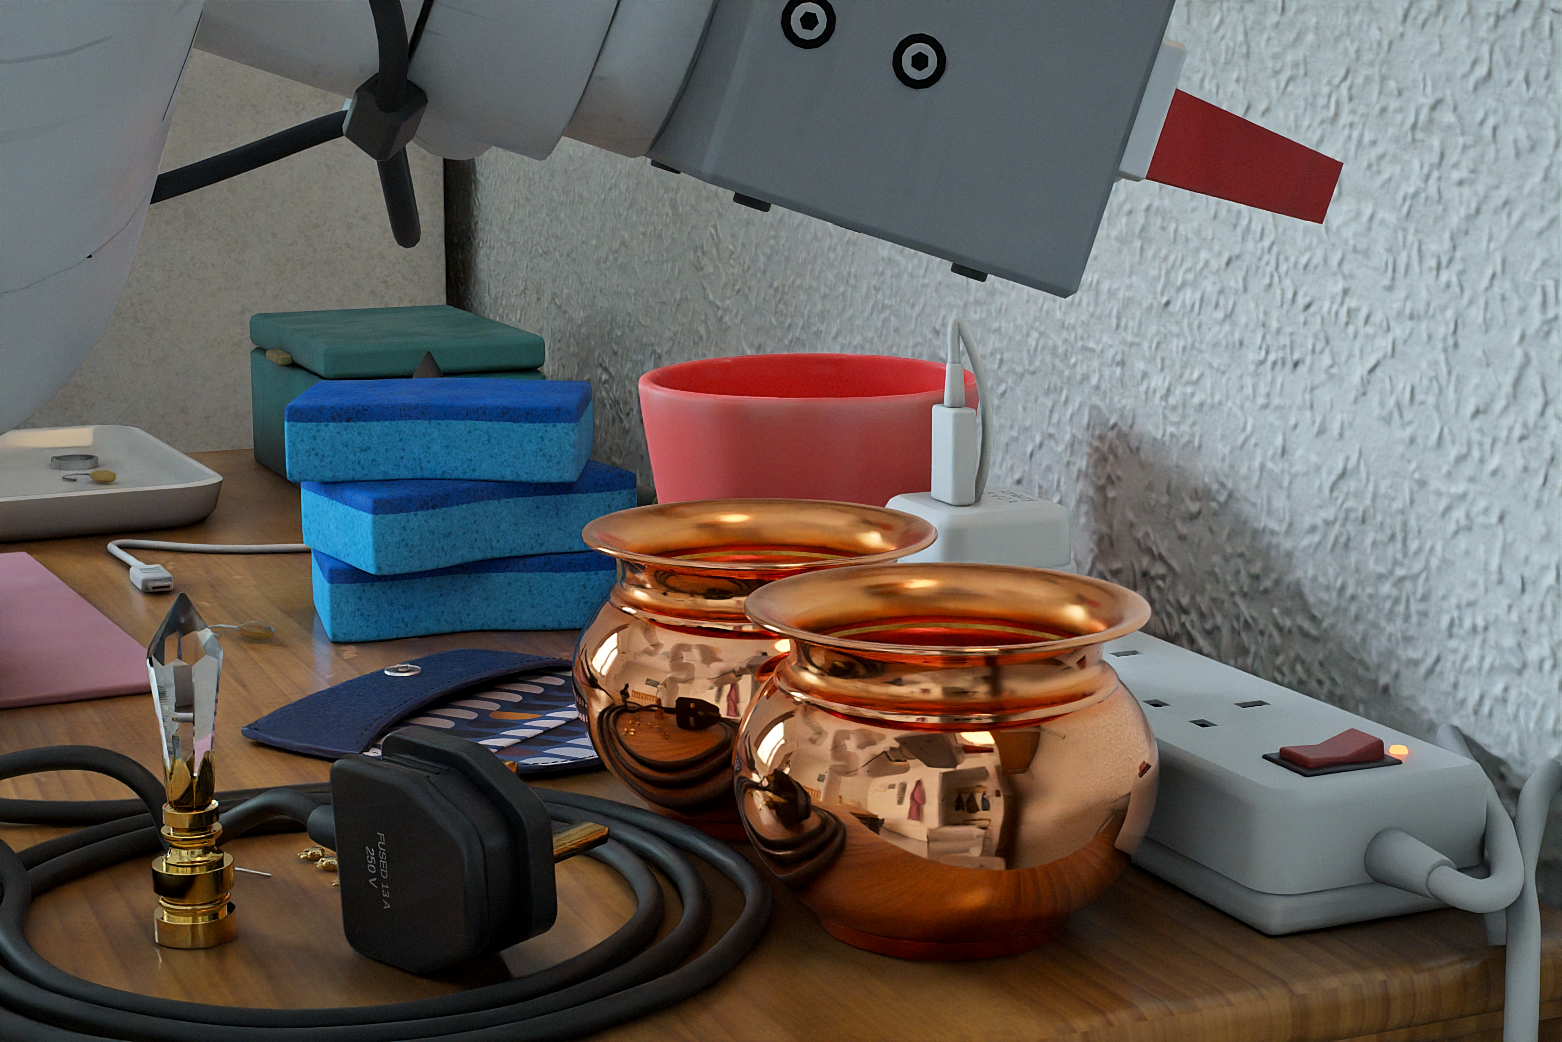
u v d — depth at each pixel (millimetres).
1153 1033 595
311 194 1442
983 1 415
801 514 767
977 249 422
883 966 623
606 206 1306
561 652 923
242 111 1420
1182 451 858
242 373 1442
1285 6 790
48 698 853
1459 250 726
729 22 426
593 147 1316
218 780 772
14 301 391
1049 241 424
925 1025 587
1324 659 796
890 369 924
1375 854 643
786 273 1122
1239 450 829
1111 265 888
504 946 619
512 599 951
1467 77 718
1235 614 837
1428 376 742
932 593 678
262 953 632
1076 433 917
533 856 607
